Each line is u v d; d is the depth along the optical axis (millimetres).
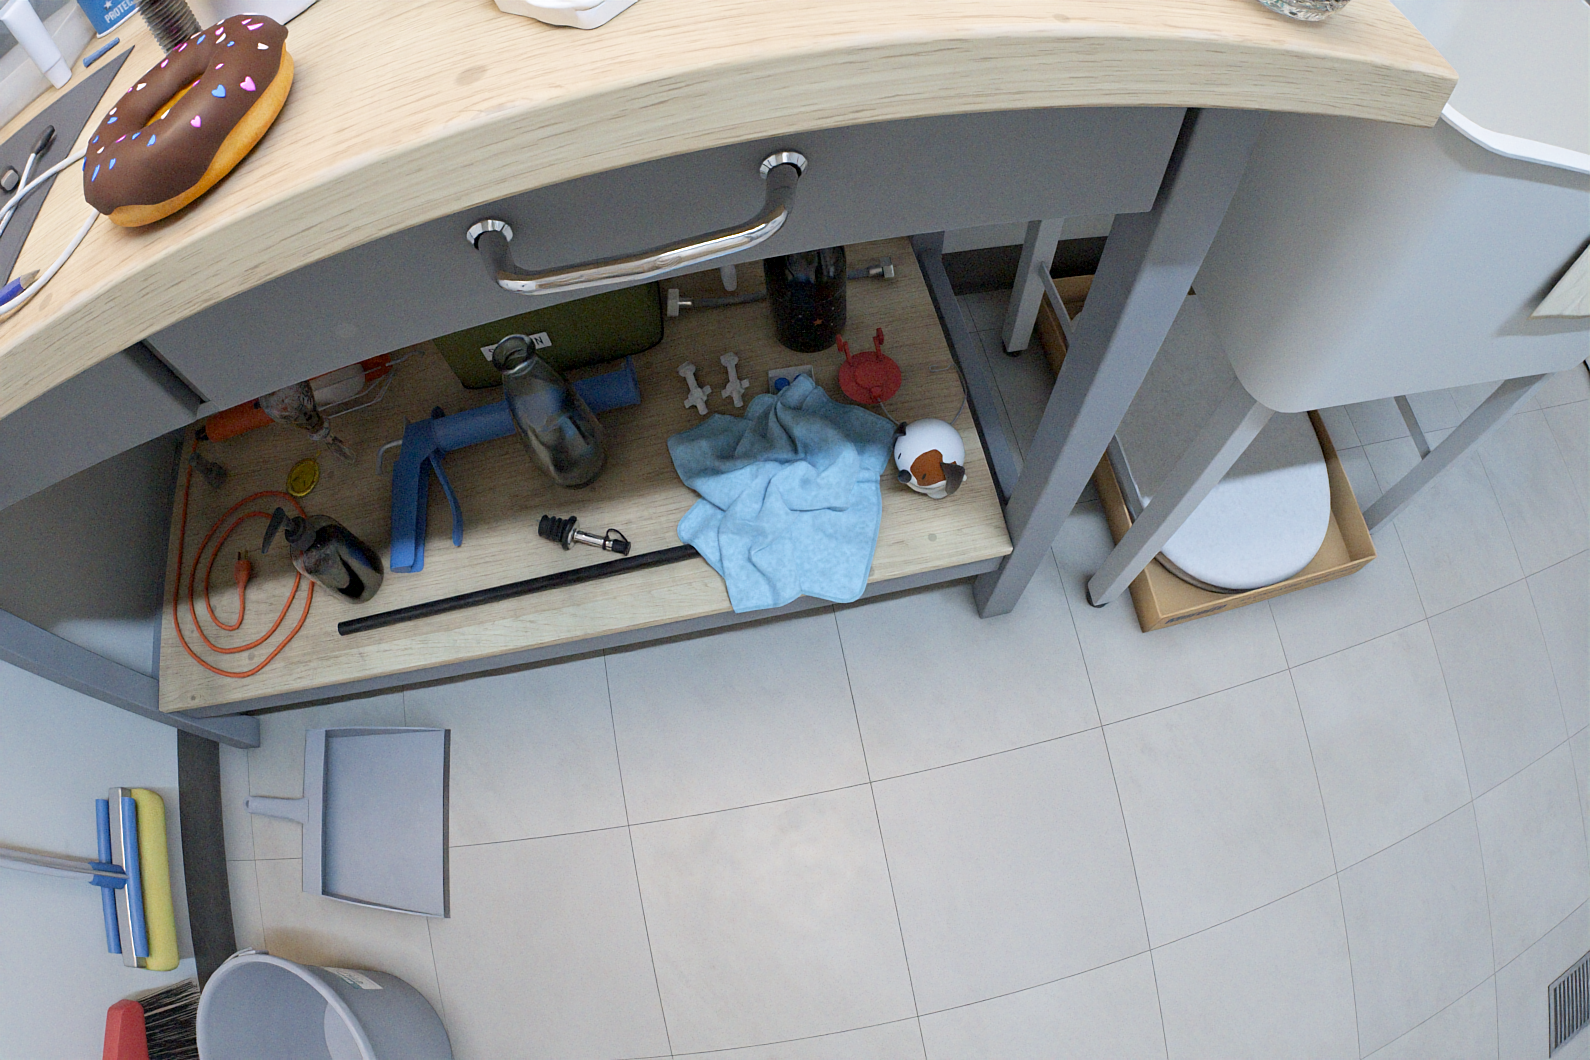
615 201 327
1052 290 991
